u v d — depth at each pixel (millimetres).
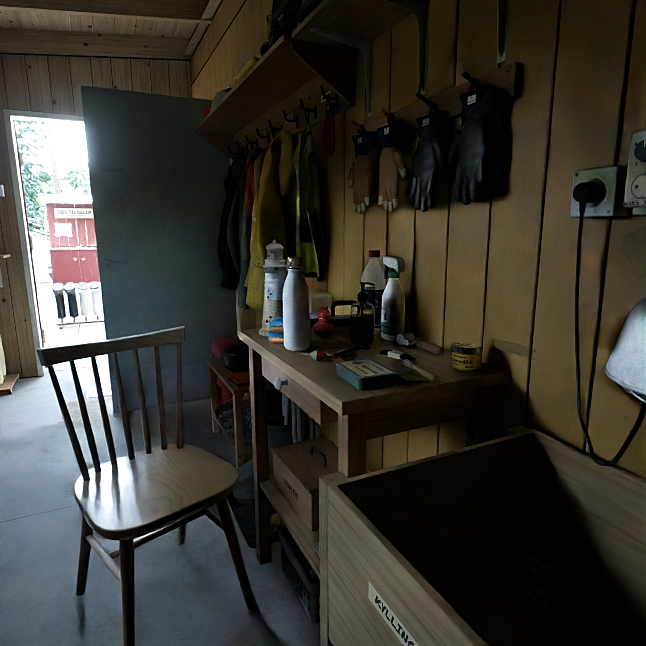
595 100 852
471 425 1129
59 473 2320
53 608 1487
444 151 1161
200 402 3274
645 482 793
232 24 2792
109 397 3382
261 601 1511
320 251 1876
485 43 1070
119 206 2857
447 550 939
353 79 1594
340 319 1589
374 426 982
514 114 1016
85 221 6266
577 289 834
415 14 1225
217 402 2749
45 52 3463
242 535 1840
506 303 1084
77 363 4251
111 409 3153
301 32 1415
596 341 898
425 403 1033
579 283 914
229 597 1528
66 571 1649
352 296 1751
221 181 3096
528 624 868
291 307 1246
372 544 668
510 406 1101
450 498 917
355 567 726
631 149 720
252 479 2074
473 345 1100
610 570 864
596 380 900
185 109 2923
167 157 2927
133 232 2917
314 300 1854
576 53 877
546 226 969
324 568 840
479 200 1131
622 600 848
